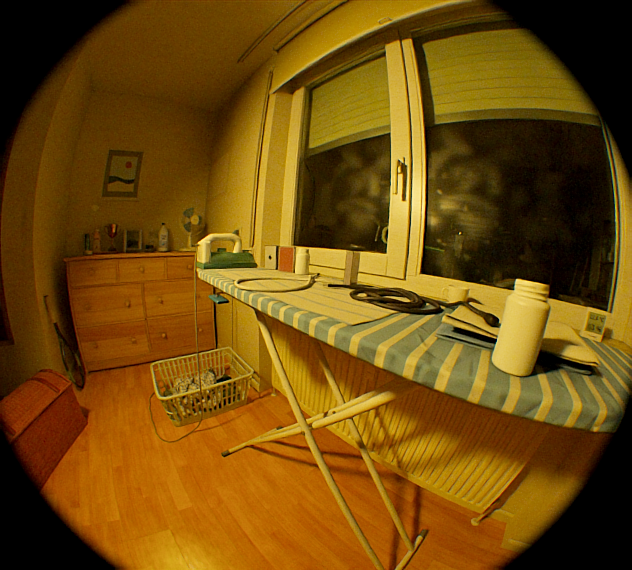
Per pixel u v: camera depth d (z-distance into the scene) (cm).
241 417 111.0
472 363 16.9
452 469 49.3
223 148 162.7
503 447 38.7
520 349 13.3
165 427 89.5
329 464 83.7
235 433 97.9
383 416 71.3
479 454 43.8
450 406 53.2
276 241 127.1
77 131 85.7
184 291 160.0
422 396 60.6
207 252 75.5
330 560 37.5
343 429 86.5
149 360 145.1
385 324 28.1
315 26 69.9
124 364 129.8
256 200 121.6
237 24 70.0
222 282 51.3
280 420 112.8
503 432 39.6
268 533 47.3
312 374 99.7
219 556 34.2
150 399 107.1
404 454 64.3
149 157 147.2
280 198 123.0
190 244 172.8
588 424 6.0
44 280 73.6
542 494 25.4
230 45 88.5
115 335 123.2
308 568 34.4
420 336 24.0
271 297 38.6
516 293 14.4
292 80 107.0
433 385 16.9
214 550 36.0
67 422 53.4
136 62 77.0
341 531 49.5
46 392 47.7
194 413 105.8
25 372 54.7
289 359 111.1
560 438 29.6
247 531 46.8
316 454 45.1
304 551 41.1
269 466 80.2
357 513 57.2
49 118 42.7
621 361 8.9
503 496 39.1
